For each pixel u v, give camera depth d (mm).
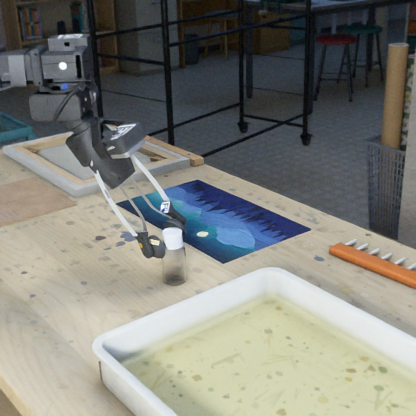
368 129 4417
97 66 3294
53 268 1139
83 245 1217
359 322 875
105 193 1007
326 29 8197
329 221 1286
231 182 1491
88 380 857
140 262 1151
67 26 6118
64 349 920
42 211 1359
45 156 1683
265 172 3715
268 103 5108
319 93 5358
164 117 4817
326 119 4661
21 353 914
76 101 907
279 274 982
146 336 879
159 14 6012
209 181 1500
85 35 914
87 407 809
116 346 852
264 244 1200
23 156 1633
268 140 4252
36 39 5711
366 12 8082
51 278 1107
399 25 8576
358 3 4674
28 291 1069
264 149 4088
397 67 2673
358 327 879
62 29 5892
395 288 1049
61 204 1391
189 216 1323
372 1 4756
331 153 3986
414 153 2493
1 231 1282
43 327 972
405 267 1110
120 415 794
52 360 898
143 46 6011
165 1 2882
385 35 5972
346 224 1272
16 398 843
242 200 1391
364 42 7481
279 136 4325
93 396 827
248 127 4530
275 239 1218
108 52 6291
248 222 1289
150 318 878
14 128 2005
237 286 958
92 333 955
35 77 861
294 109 4928
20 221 1324
